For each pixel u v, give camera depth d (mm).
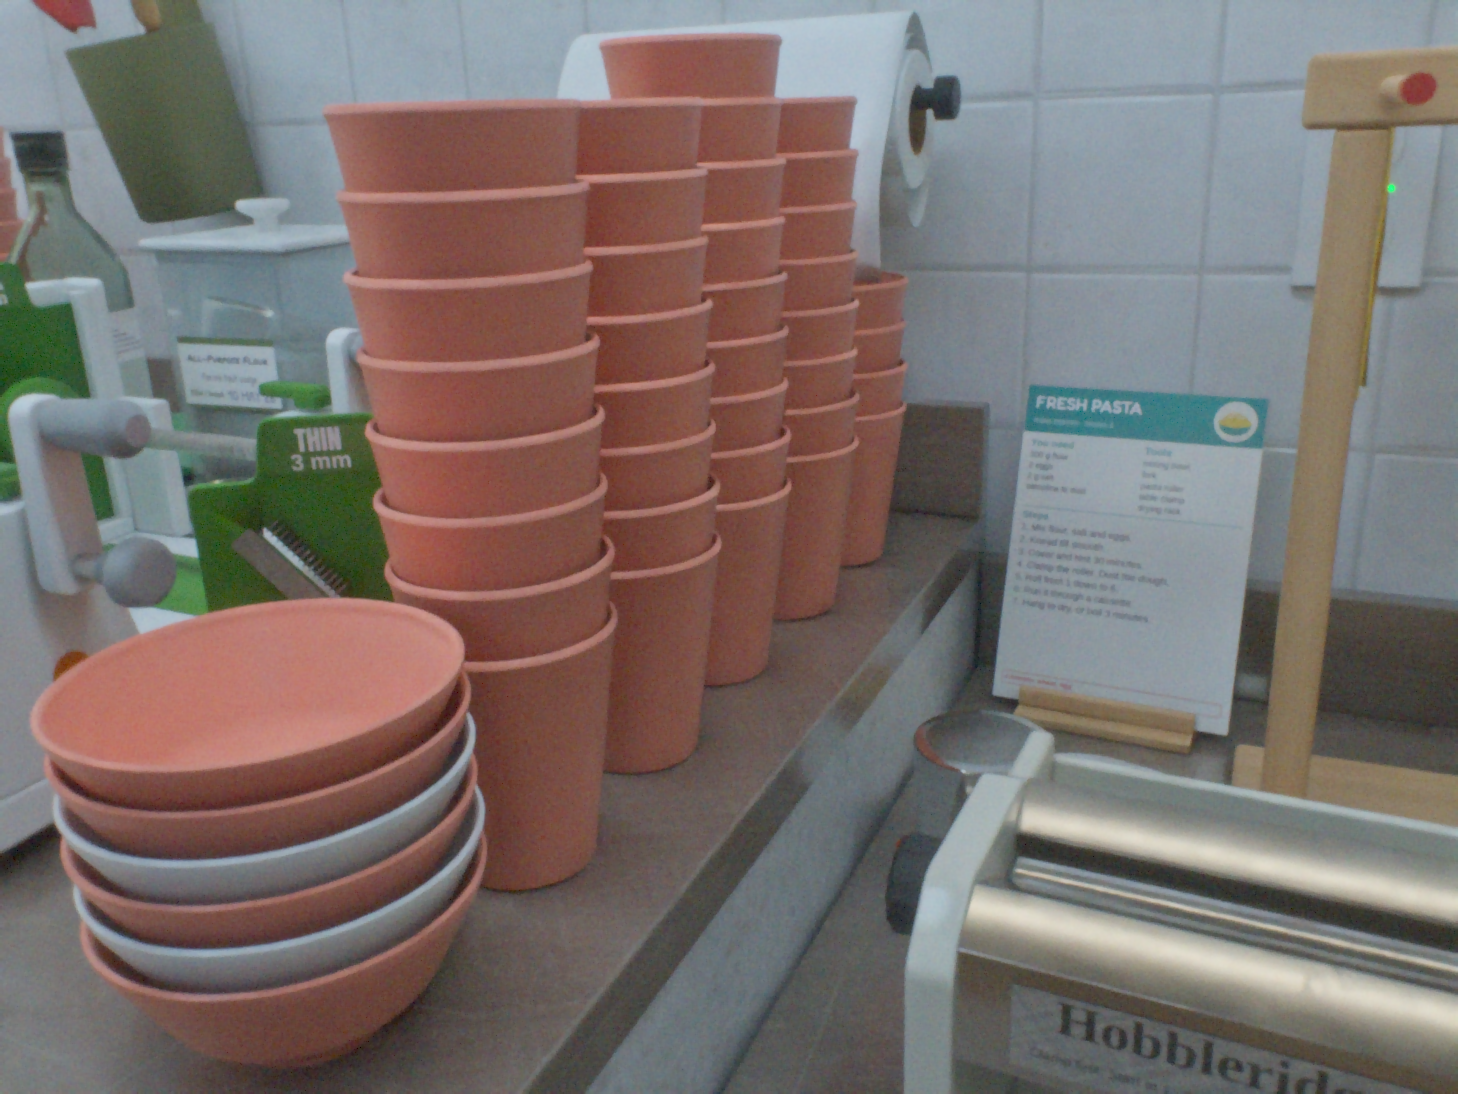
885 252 885
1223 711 797
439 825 375
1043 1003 395
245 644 431
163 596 488
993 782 473
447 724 375
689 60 540
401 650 426
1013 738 634
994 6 810
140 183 1021
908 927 468
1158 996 378
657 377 502
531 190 396
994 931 404
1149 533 818
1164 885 443
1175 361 830
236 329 940
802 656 680
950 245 866
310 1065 398
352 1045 404
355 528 548
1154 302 825
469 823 416
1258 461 791
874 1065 544
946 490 899
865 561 812
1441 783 719
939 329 886
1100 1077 394
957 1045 414
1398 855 427
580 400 434
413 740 366
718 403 587
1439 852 492
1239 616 794
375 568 555
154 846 342
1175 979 380
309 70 1029
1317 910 460
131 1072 399
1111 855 489
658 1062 481
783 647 693
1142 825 456
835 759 648
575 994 425
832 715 626
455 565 428
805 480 690
